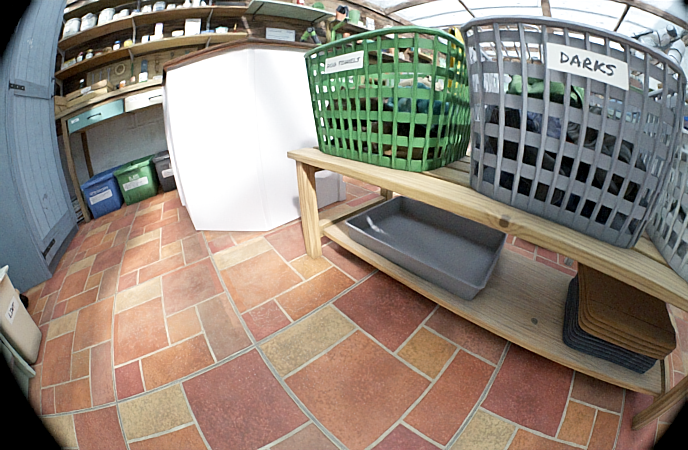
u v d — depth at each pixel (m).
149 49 1.004
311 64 0.455
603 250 0.158
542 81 0.260
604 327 0.180
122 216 0.938
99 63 0.680
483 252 0.577
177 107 0.625
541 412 0.198
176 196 1.240
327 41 2.265
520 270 0.491
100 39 0.582
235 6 1.255
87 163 0.895
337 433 0.247
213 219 0.843
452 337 0.439
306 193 0.623
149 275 0.553
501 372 0.324
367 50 0.342
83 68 0.554
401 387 0.337
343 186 1.136
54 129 0.394
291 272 0.663
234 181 0.779
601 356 0.180
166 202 1.145
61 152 0.651
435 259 0.563
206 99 0.633
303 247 0.787
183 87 0.596
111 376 0.182
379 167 0.441
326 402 0.308
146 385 0.222
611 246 0.160
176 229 0.854
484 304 0.408
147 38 0.913
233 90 0.634
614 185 0.156
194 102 0.630
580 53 0.119
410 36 3.274
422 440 0.224
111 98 0.754
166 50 1.163
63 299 0.262
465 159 0.539
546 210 0.233
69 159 0.596
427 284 0.482
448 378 0.342
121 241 0.701
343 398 0.318
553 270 0.466
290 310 0.525
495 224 0.256
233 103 0.654
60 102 0.427
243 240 0.812
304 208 0.649
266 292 0.577
